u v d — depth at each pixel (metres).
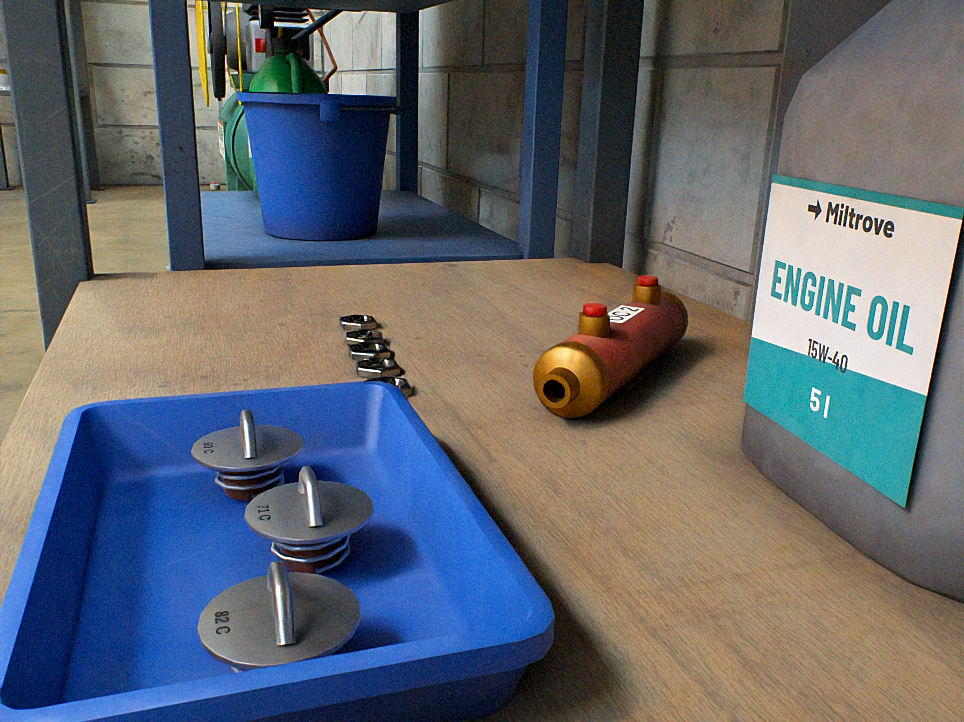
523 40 1.436
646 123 1.074
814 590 0.369
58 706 0.230
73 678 0.295
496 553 0.313
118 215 2.602
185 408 0.454
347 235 1.243
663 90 1.032
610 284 0.943
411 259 1.139
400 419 0.446
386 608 0.341
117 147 3.265
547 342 0.719
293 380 0.608
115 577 0.357
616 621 0.343
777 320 0.451
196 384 0.594
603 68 0.988
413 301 0.842
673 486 0.462
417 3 1.527
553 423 0.544
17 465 0.463
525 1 1.417
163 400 0.450
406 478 0.425
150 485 0.438
